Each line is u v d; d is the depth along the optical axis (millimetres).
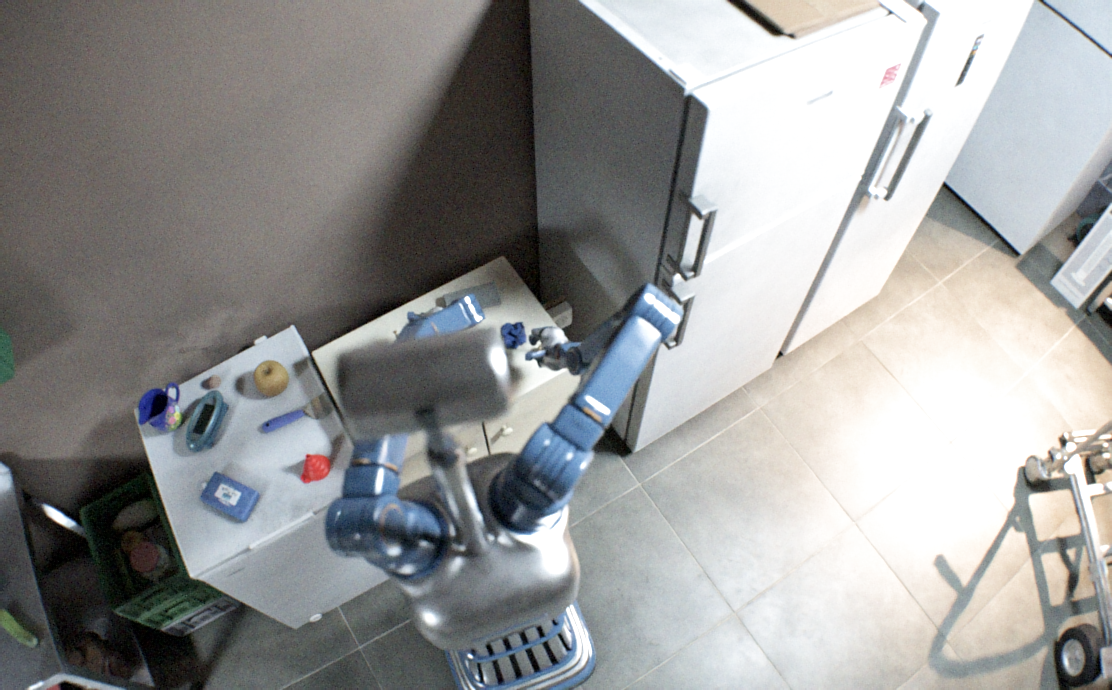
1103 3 2155
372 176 1922
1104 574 2140
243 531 1760
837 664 2321
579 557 2567
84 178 1407
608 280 2130
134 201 1535
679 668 2346
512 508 1322
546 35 1710
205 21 1317
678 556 2559
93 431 2000
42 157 1301
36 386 1733
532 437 1243
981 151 3146
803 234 2020
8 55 1091
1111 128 2480
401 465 1292
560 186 2105
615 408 1280
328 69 1586
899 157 2026
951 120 2047
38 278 1507
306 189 1824
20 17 1053
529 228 2502
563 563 1357
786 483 2692
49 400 1799
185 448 1884
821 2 1458
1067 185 2770
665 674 2337
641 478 2722
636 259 1894
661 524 2625
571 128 1851
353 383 812
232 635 2412
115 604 1990
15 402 1720
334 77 1612
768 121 1448
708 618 2435
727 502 2661
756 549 2561
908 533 2561
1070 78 2494
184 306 1872
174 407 1859
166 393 1839
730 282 1982
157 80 1351
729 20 1453
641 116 1522
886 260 2755
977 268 3220
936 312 3089
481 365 823
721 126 1369
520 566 1339
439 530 1340
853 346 3005
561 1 1563
